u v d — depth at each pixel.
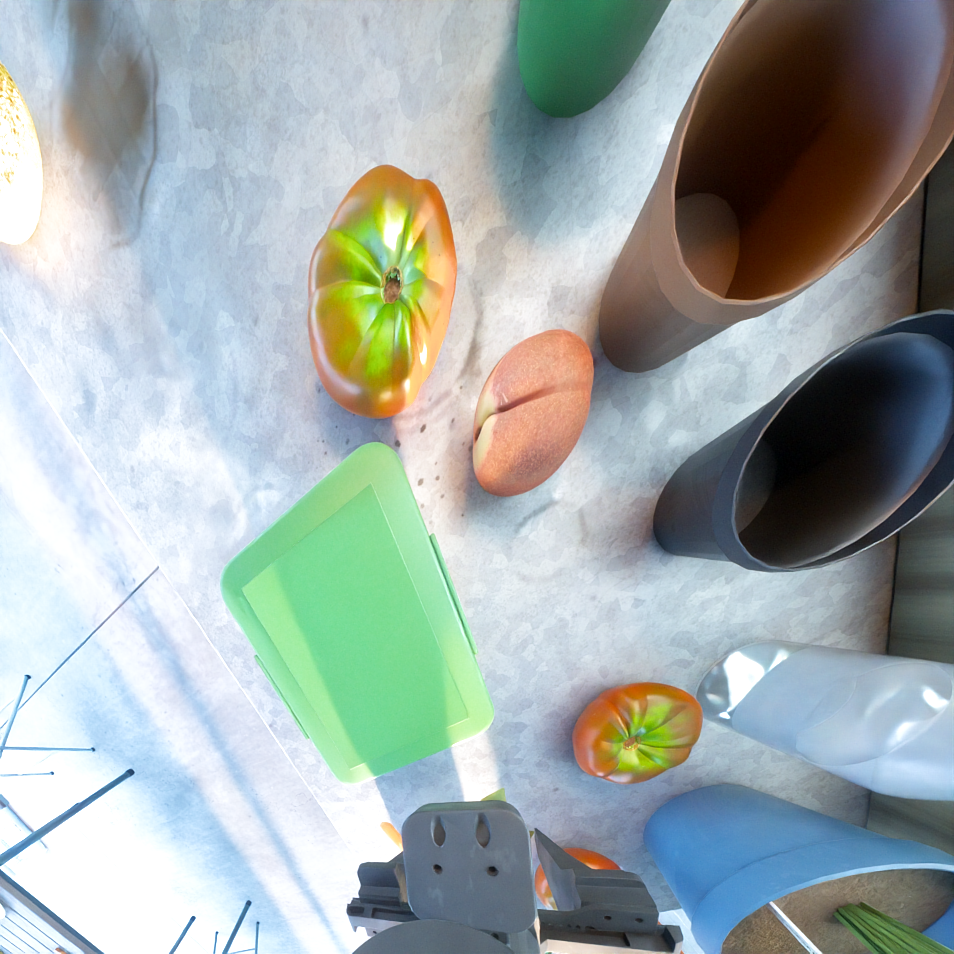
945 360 0.145
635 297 0.169
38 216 0.221
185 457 0.280
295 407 0.251
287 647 0.250
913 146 0.122
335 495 0.199
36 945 1.238
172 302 0.235
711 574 0.253
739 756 0.314
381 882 0.219
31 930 1.179
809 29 0.123
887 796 0.293
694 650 0.279
